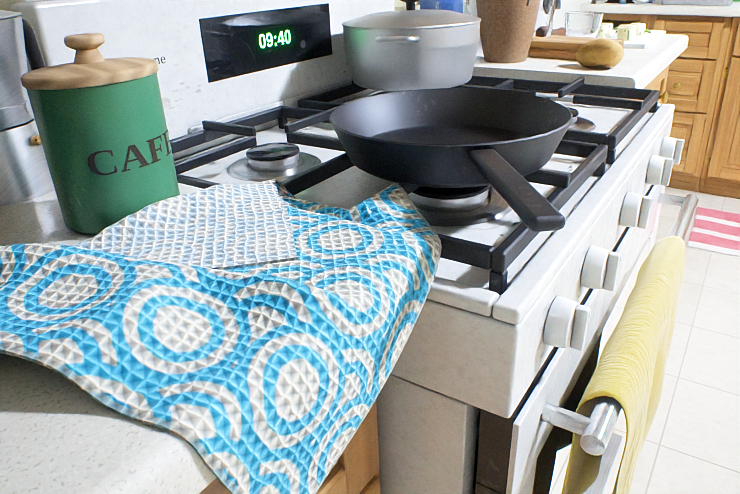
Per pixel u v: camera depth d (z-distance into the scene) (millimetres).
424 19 892
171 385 283
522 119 655
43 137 434
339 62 1075
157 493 246
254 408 287
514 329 417
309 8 972
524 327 429
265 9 891
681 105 2726
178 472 255
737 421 1463
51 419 269
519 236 458
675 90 2717
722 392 1566
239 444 281
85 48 432
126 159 441
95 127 422
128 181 448
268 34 905
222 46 835
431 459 526
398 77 914
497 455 497
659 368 705
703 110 2680
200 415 267
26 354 274
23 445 253
